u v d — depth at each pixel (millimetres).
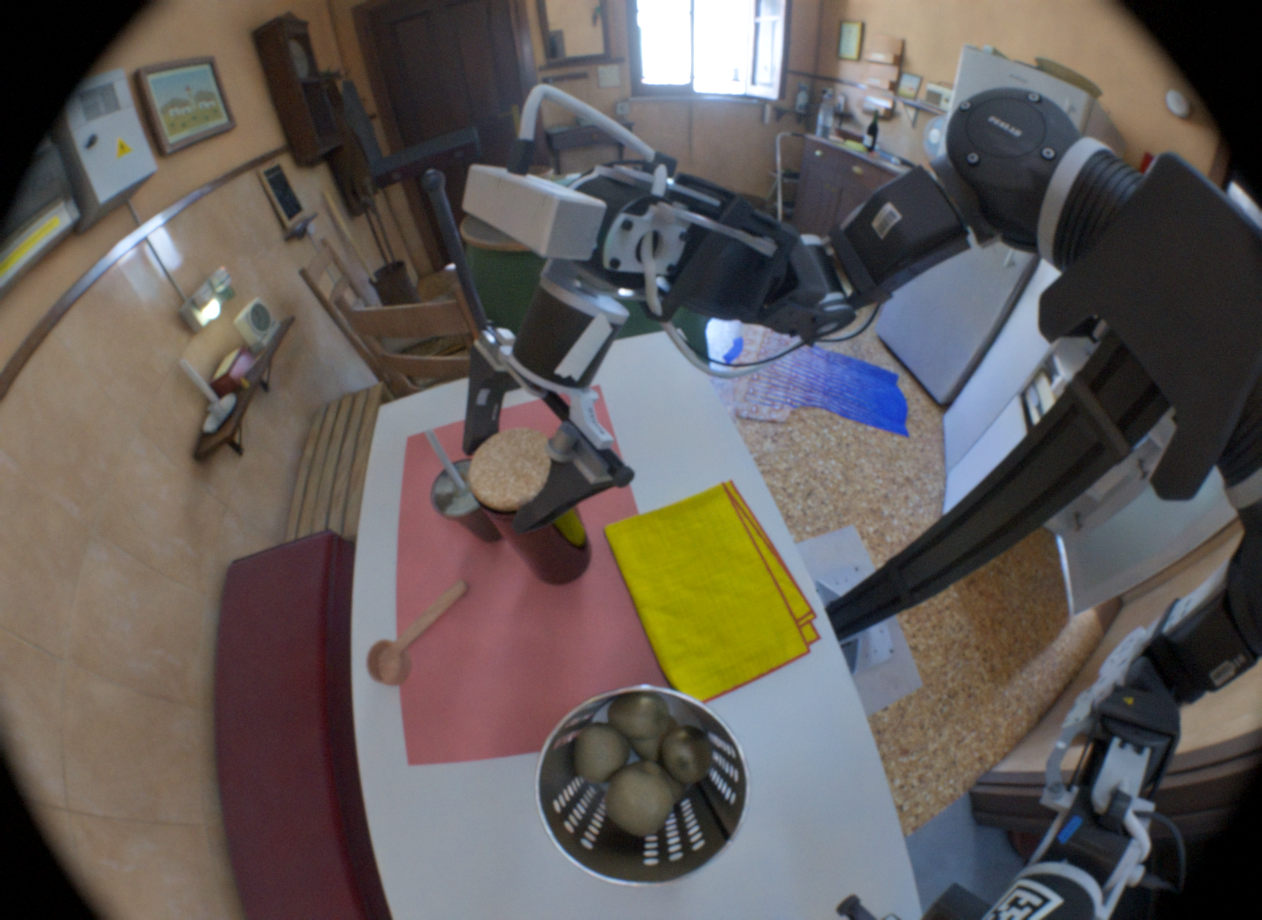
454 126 1675
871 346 1786
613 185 165
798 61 1627
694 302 235
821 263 282
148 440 401
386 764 310
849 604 498
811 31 1393
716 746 267
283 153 767
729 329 1856
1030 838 467
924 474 1349
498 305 1181
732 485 477
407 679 361
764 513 458
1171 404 65
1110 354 107
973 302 1127
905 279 244
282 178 799
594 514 463
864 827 259
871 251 242
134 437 360
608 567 427
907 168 1416
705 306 236
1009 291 938
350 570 644
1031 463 194
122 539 308
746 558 424
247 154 578
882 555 1186
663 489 482
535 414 556
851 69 1418
